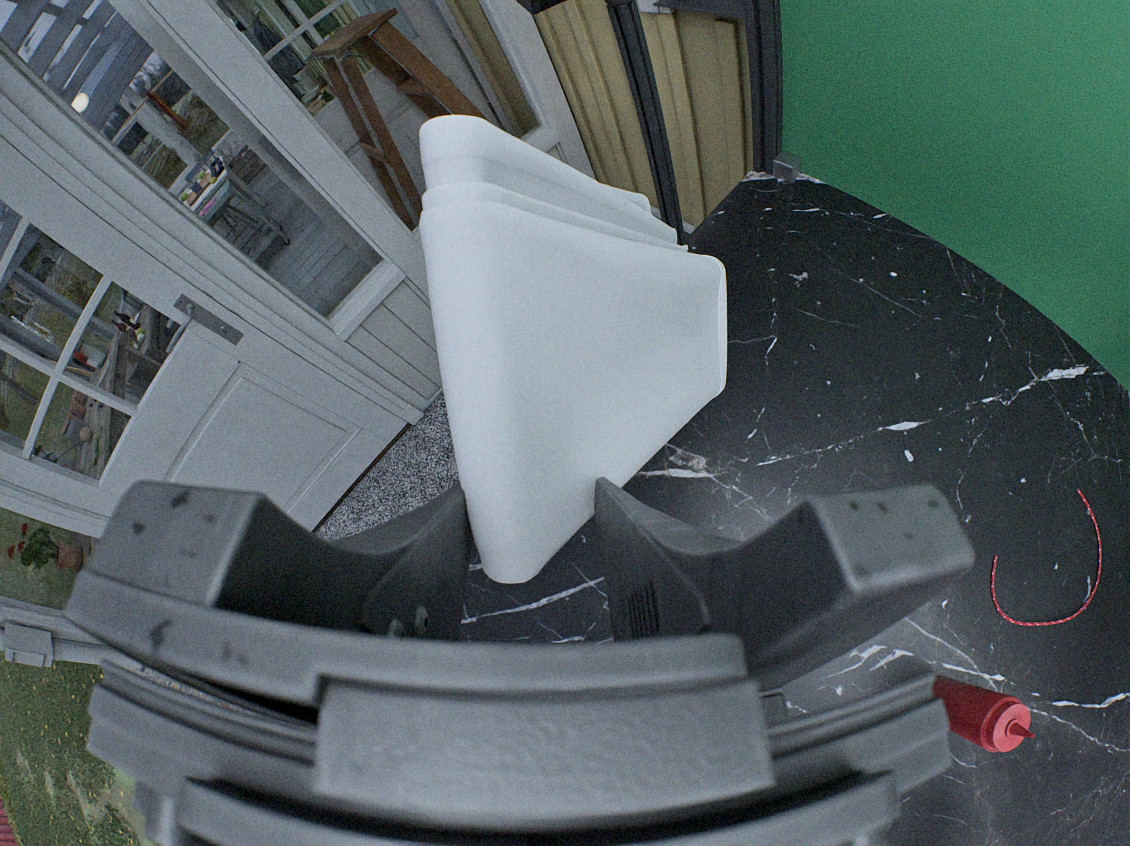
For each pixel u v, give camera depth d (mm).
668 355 211
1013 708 189
